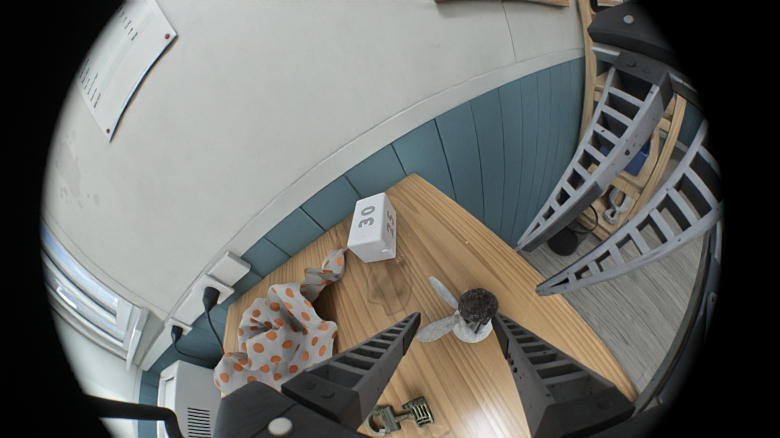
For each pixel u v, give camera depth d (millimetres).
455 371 129
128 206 140
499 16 188
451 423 98
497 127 359
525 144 433
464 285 180
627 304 397
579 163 51
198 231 242
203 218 236
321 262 306
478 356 129
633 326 314
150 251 200
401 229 273
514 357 58
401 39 198
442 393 120
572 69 310
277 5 112
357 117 257
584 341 84
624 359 265
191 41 86
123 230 146
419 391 129
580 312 564
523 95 325
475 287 173
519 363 51
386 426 110
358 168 306
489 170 435
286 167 259
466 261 196
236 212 261
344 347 190
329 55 185
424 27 191
